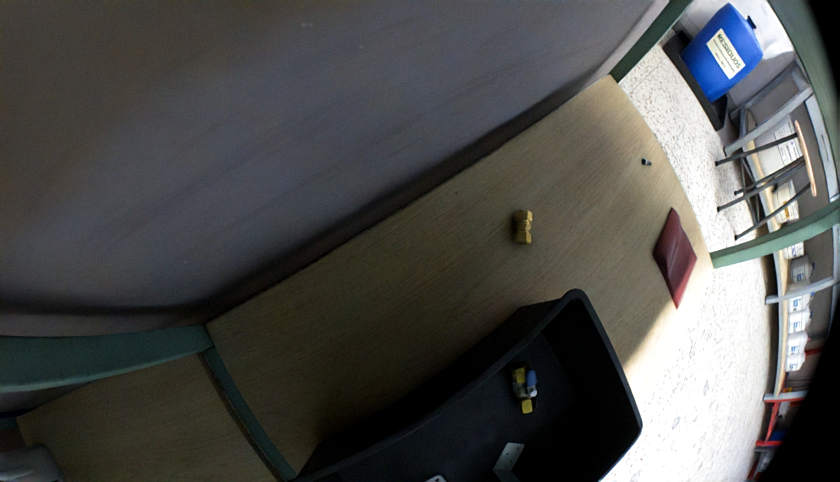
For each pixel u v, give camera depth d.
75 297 0.170
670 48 0.900
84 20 0.054
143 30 0.075
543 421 0.351
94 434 0.300
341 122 0.217
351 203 0.418
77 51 0.060
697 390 0.445
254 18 0.103
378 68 0.182
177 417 0.349
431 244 0.453
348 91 0.188
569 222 0.463
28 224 0.087
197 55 0.101
